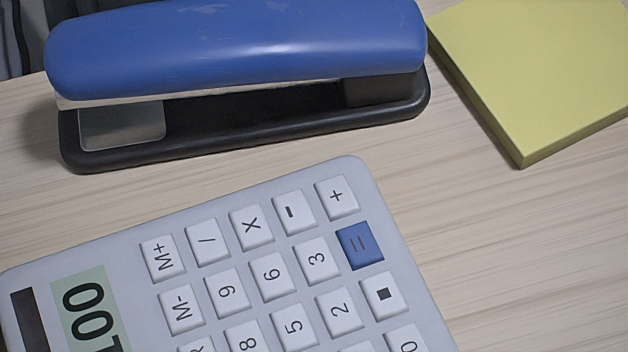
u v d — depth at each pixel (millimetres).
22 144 438
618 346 387
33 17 1102
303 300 385
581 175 422
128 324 379
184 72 386
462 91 443
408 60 405
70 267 390
